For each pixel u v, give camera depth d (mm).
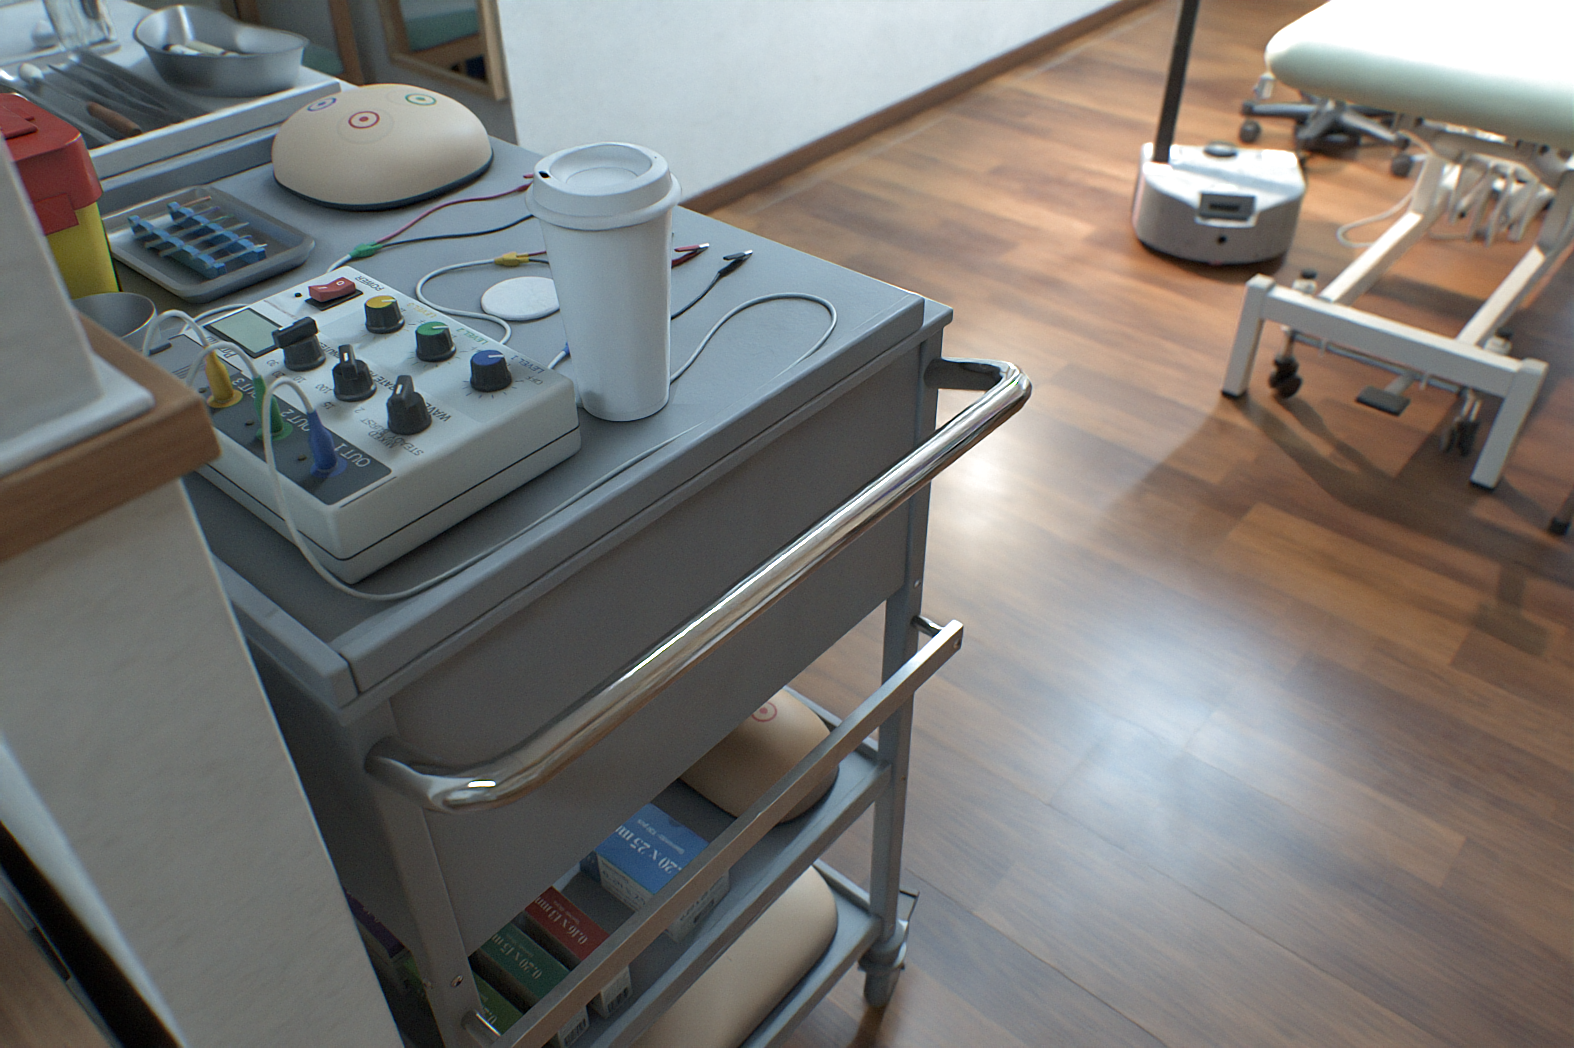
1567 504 1927
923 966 1371
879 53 3226
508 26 2316
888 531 876
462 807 514
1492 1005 1326
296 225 913
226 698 439
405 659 544
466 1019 699
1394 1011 1322
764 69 2910
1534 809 1530
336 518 558
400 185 921
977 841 1503
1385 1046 1291
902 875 1466
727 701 797
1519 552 1920
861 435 791
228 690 438
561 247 629
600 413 698
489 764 517
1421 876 1455
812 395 712
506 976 875
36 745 389
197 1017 491
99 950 563
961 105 3505
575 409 651
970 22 3492
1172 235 2673
